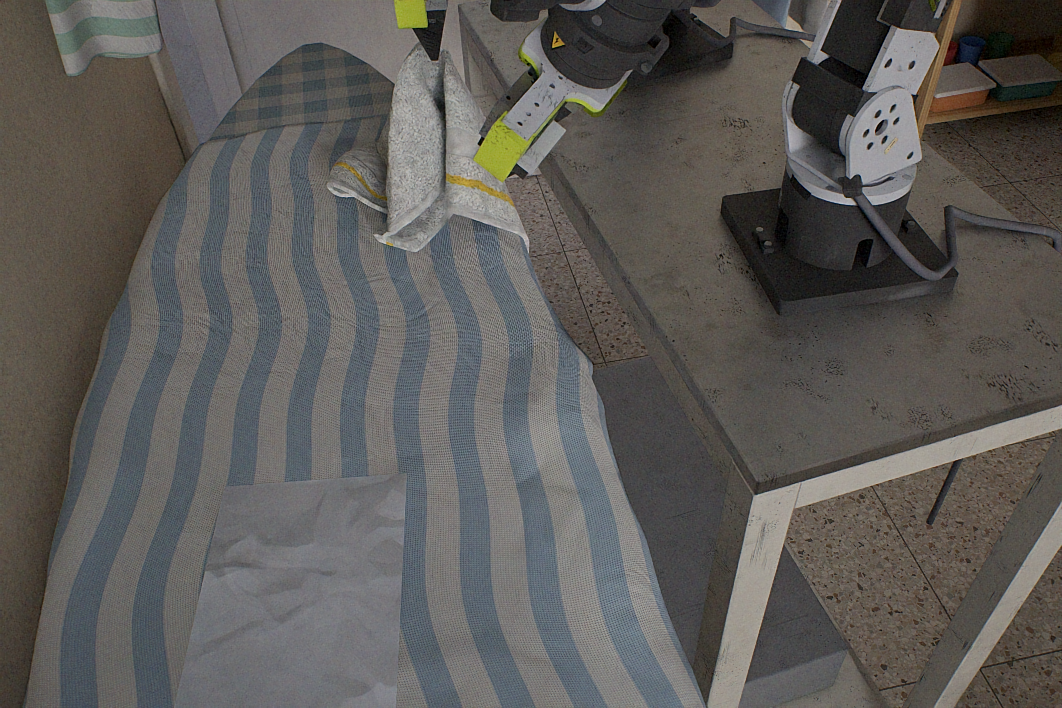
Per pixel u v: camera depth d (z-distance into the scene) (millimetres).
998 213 760
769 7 1915
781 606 1154
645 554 582
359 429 652
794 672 1105
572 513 589
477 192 775
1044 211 2260
